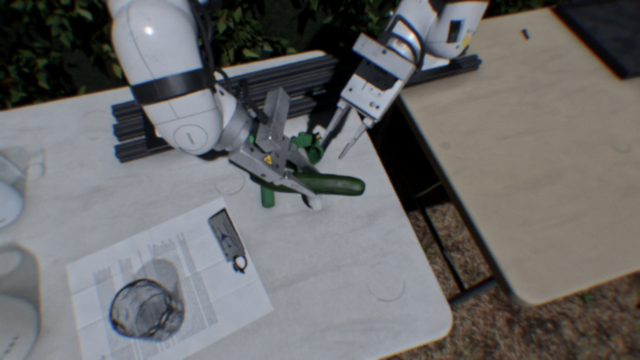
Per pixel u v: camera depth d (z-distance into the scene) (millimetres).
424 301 588
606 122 794
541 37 949
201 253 629
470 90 843
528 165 731
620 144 761
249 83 818
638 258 628
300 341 555
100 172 717
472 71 878
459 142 762
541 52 917
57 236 645
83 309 578
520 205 683
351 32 1158
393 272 613
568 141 765
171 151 746
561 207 681
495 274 636
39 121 787
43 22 898
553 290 598
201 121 379
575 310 1287
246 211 673
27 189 696
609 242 643
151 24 313
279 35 1137
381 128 1183
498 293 1315
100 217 665
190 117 372
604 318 1269
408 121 825
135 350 547
